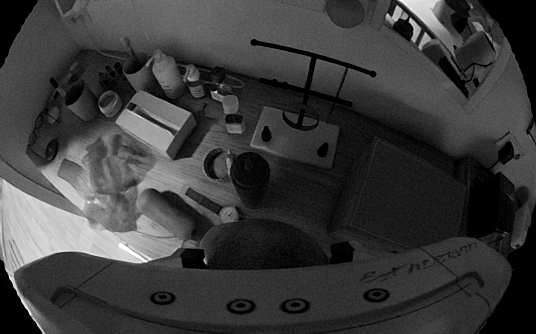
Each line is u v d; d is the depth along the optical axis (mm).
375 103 521
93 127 586
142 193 468
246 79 609
